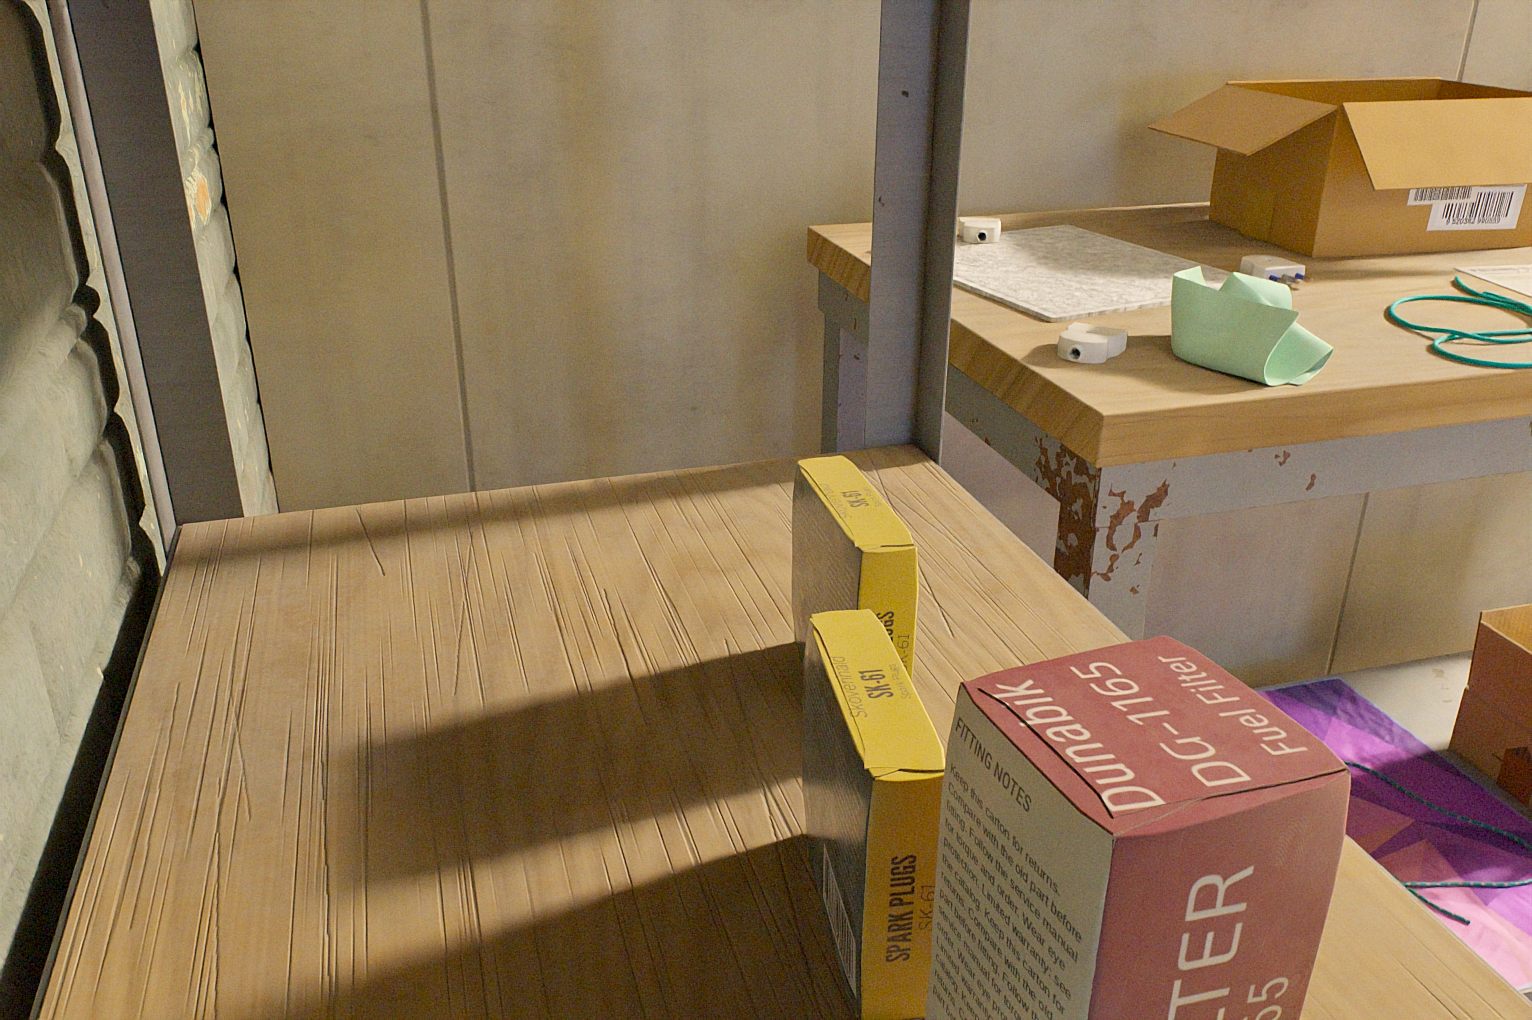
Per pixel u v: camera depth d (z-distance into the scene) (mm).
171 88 963
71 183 620
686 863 442
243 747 505
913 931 361
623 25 1235
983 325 988
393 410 1321
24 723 453
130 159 623
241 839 454
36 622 485
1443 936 412
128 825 461
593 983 392
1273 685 1764
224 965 398
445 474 1365
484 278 1294
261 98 1170
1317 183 1177
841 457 546
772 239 1365
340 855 446
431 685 547
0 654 447
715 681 551
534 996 387
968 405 1018
